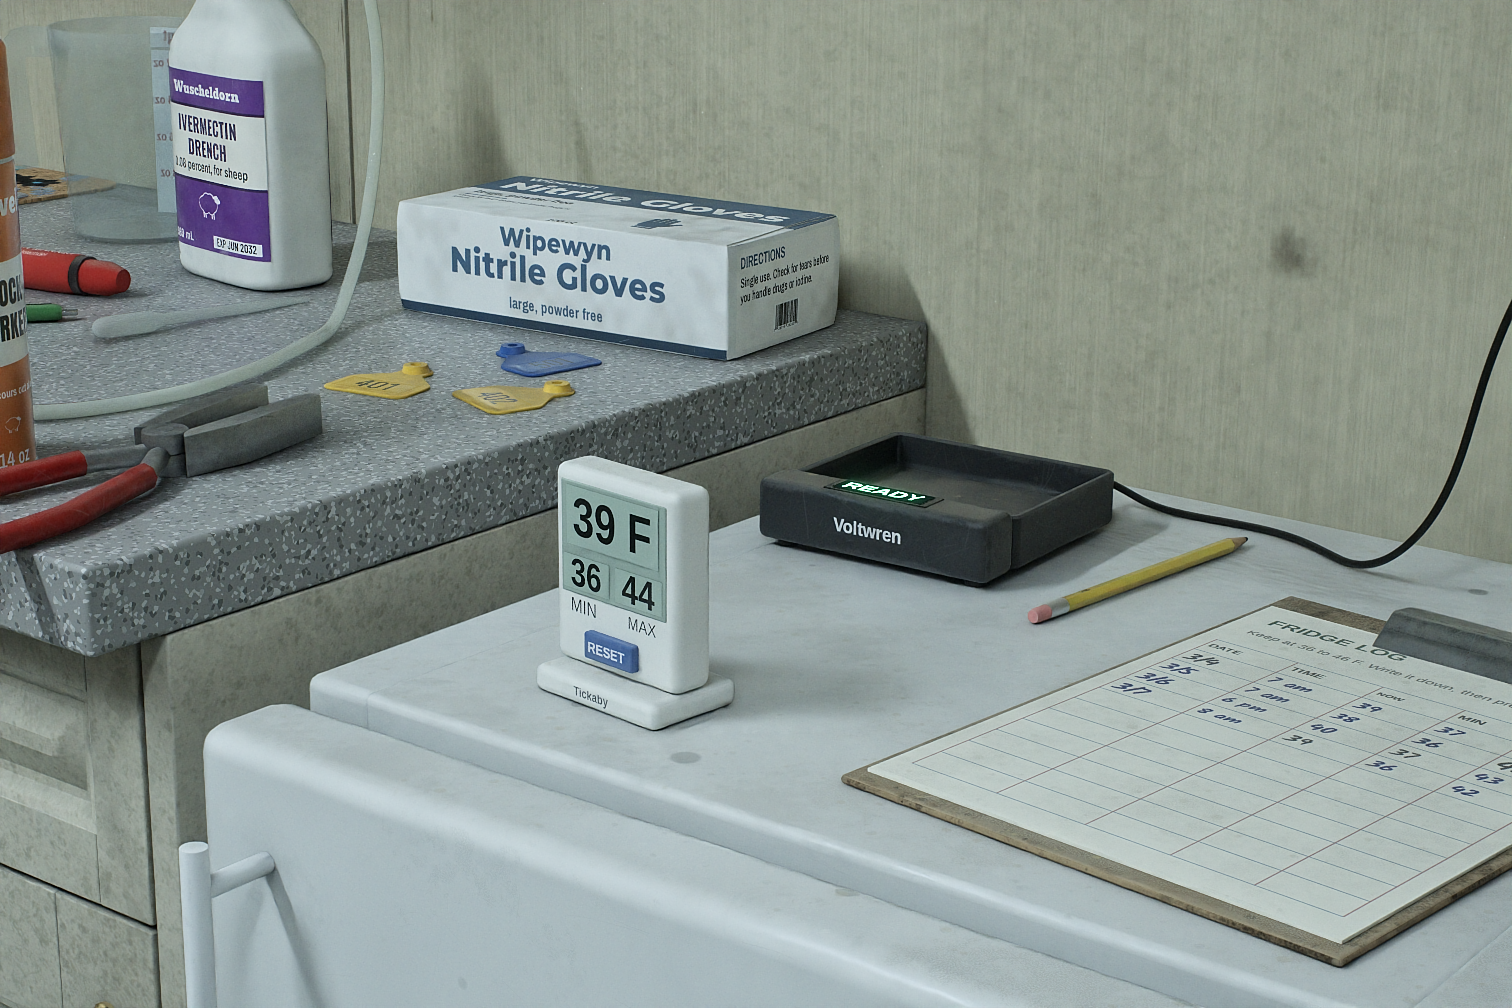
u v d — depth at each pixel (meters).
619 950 0.979
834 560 1.320
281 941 1.104
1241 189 1.426
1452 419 1.380
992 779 1.034
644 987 0.975
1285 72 1.395
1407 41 1.349
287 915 1.098
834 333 1.538
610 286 1.497
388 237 1.808
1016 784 1.029
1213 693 1.128
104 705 1.184
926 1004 0.893
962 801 1.013
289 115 1.605
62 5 2.007
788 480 1.328
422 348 1.493
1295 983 0.883
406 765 1.069
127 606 1.124
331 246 1.653
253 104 1.595
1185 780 1.035
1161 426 1.489
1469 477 1.381
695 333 1.473
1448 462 1.386
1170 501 1.425
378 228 1.839
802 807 1.021
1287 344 1.429
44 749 1.222
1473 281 1.356
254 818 1.097
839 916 0.937
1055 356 1.523
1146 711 1.106
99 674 1.181
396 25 1.793
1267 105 1.405
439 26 1.768
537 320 1.532
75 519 1.145
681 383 1.420
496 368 1.449
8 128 1.199
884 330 1.547
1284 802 1.015
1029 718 1.097
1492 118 1.331
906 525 1.287
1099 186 1.480
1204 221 1.444
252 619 1.182
